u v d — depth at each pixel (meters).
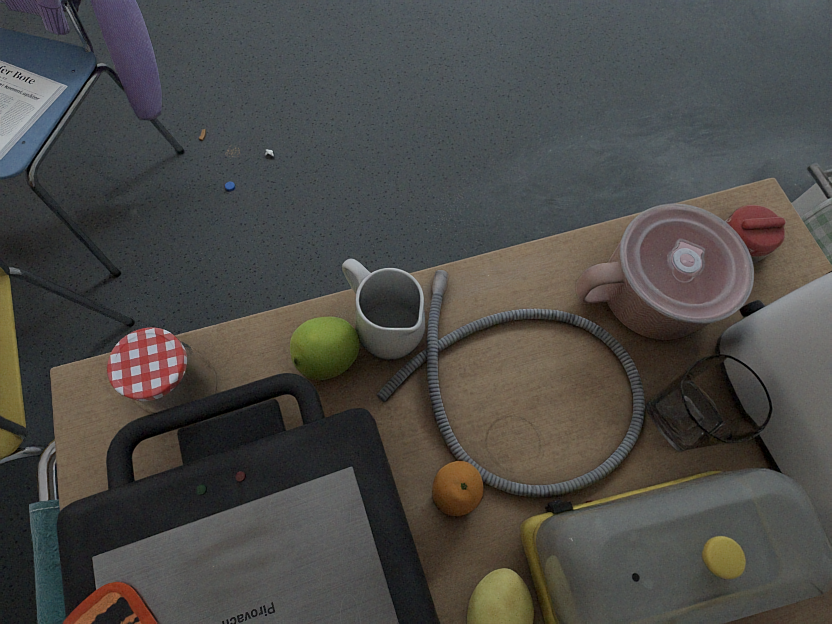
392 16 2.001
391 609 0.417
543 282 0.642
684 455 0.572
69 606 0.414
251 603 0.415
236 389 0.492
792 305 0.496
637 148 1.813
